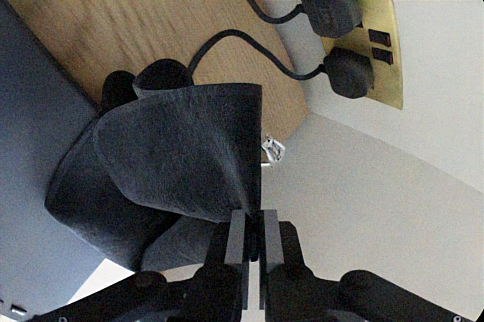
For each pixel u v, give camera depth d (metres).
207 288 0.061
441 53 0.141
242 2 0.211
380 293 0.051
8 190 0.111
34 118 0.111
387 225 0.236
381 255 0.221
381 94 0.230
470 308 0.129
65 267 0.153
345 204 0.274
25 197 0.120
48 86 0.110
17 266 0.125
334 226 0.265
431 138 0.217
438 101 0.177
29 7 0.110
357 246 0.240
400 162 0.266
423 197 0.229
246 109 0.089
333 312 0.055
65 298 0.161
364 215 0.255
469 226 0.179
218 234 0.095
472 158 0.177
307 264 0.255
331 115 0.345
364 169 0.286
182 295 0.064
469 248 0.167
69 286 0.160
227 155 0.099
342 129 0.333
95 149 0.139
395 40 0.166
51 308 0.153
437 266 0.180
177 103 0.114
